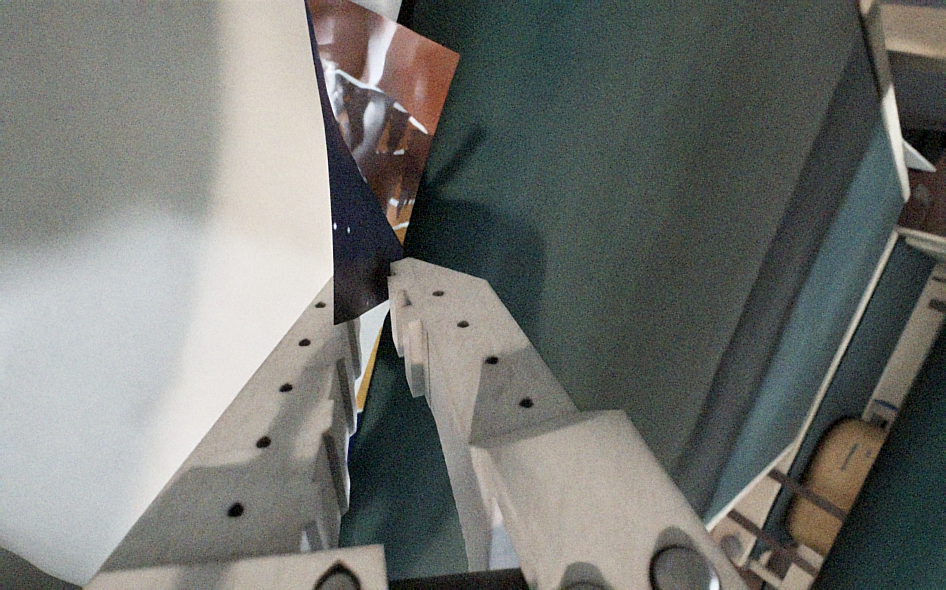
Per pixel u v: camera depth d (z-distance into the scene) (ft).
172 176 0.397
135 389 0.425
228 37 0.358
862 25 1.712
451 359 0.294
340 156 0.303
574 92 0.735
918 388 1.091
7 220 0.349
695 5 0.883
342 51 0.520
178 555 0.210
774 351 2.520
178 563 0.208
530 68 0.675
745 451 2.967
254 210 0.438
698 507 2.539
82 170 0.365
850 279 3.593
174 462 0.451
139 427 0.431
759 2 1.054
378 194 0.628
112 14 0.334
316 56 0.285
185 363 0.444
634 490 0.200
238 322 0.461
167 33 0.350
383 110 0.584
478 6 0.649
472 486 0.250
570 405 0.268
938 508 1.007
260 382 0.283
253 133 0.405
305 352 0.301
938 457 1.016
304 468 0.242
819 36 1.385
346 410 0.321
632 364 1.259
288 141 0.409
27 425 0.387
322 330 0.316
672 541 0.186
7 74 0.323
